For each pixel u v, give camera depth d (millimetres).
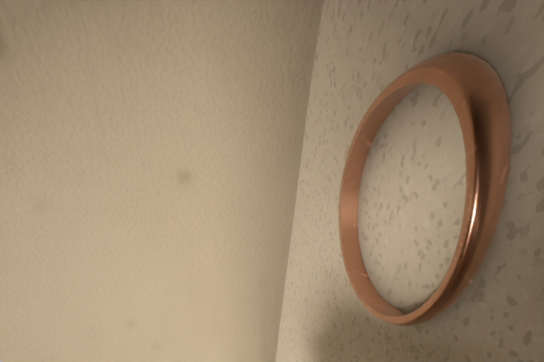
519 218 78
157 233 217
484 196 79
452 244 95
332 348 177
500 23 83
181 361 303
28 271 222
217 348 299
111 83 164
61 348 270
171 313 263
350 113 131
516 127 78
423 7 99
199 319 272
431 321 107
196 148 188
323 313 181
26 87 161
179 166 193
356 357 155
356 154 123
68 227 206
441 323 103
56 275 226
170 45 158
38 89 162
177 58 162
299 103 181
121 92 166
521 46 79
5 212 195
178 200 205
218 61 165
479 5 87
